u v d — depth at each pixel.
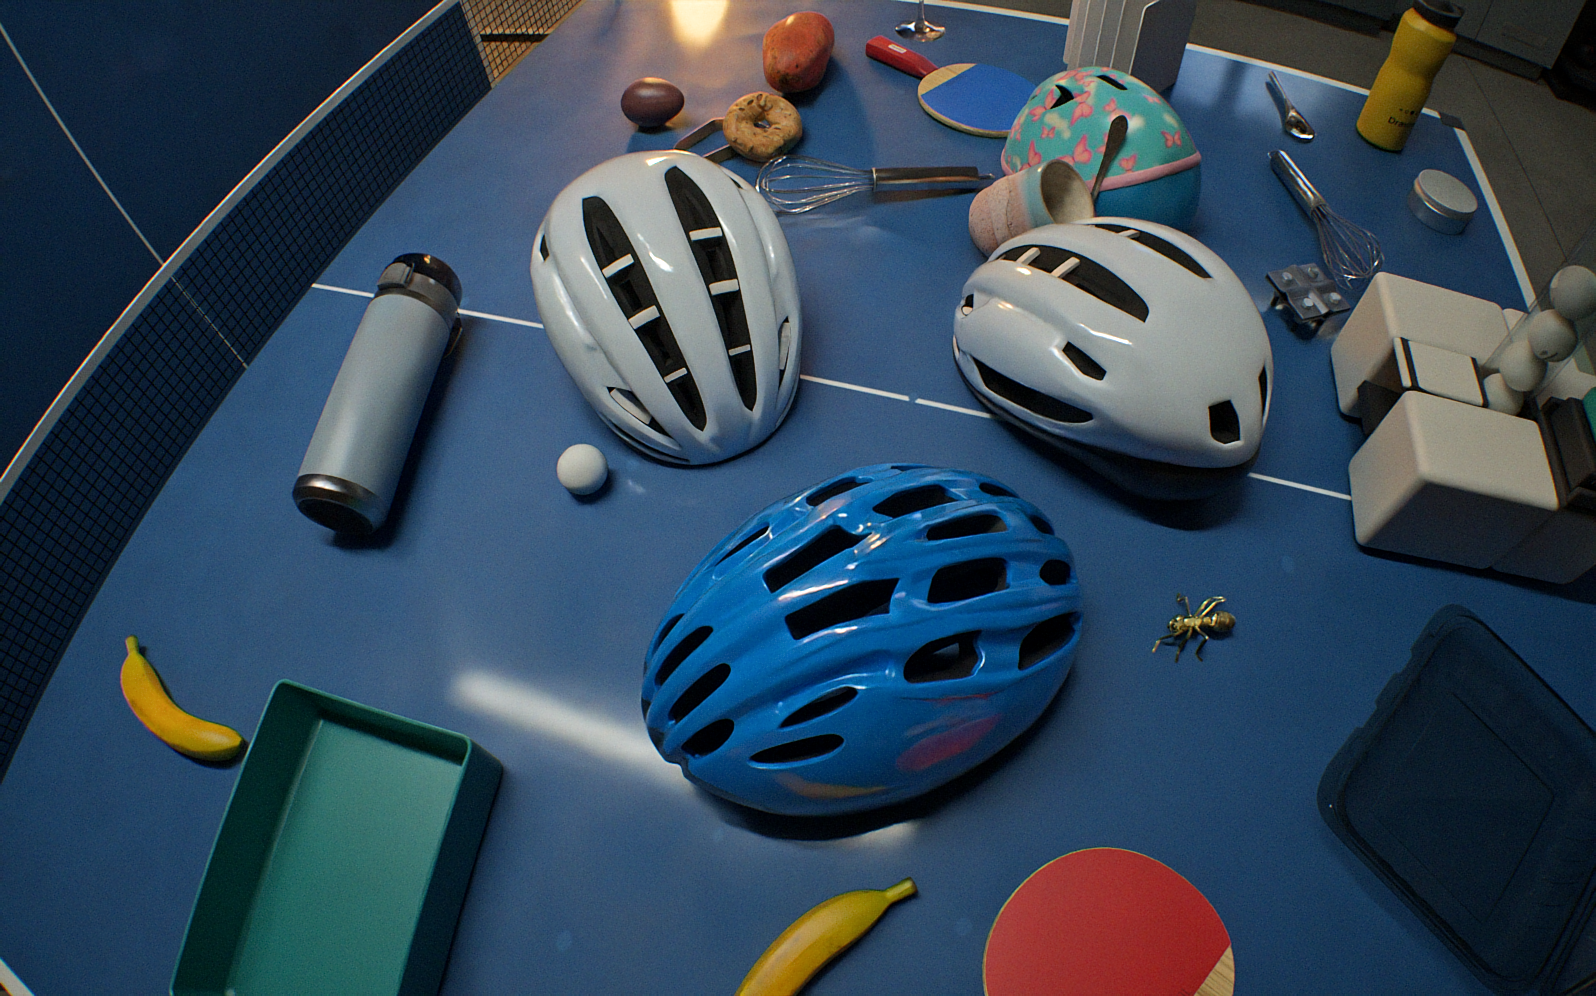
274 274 1.045
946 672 0.427
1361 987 0.405
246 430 0.676
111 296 0.783
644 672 0.476
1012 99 0.917
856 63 0.990
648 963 0.438
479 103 0.978
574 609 0.574
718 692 0.404
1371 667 0.529
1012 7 2.631
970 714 0.416
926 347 0.708
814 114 0.920
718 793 0.438
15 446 0.680
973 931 0.448
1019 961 0.427
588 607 0.575
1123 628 0.558
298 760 0.495
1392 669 0.527
